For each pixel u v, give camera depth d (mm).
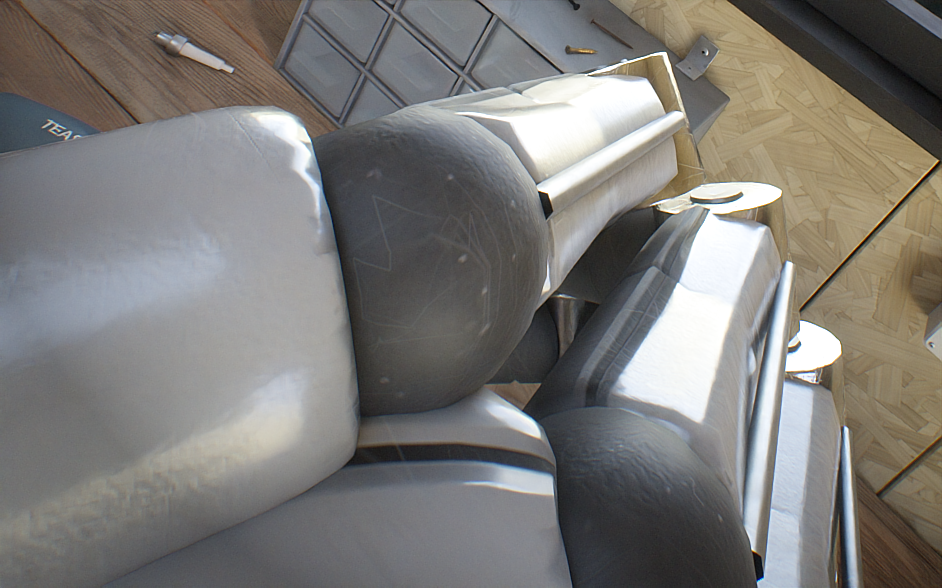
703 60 815
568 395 54
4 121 617
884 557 769
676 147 86
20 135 613
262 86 850
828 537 80
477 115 51
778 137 803
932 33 759
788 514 78
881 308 789
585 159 57
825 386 103
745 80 808
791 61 782
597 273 110
